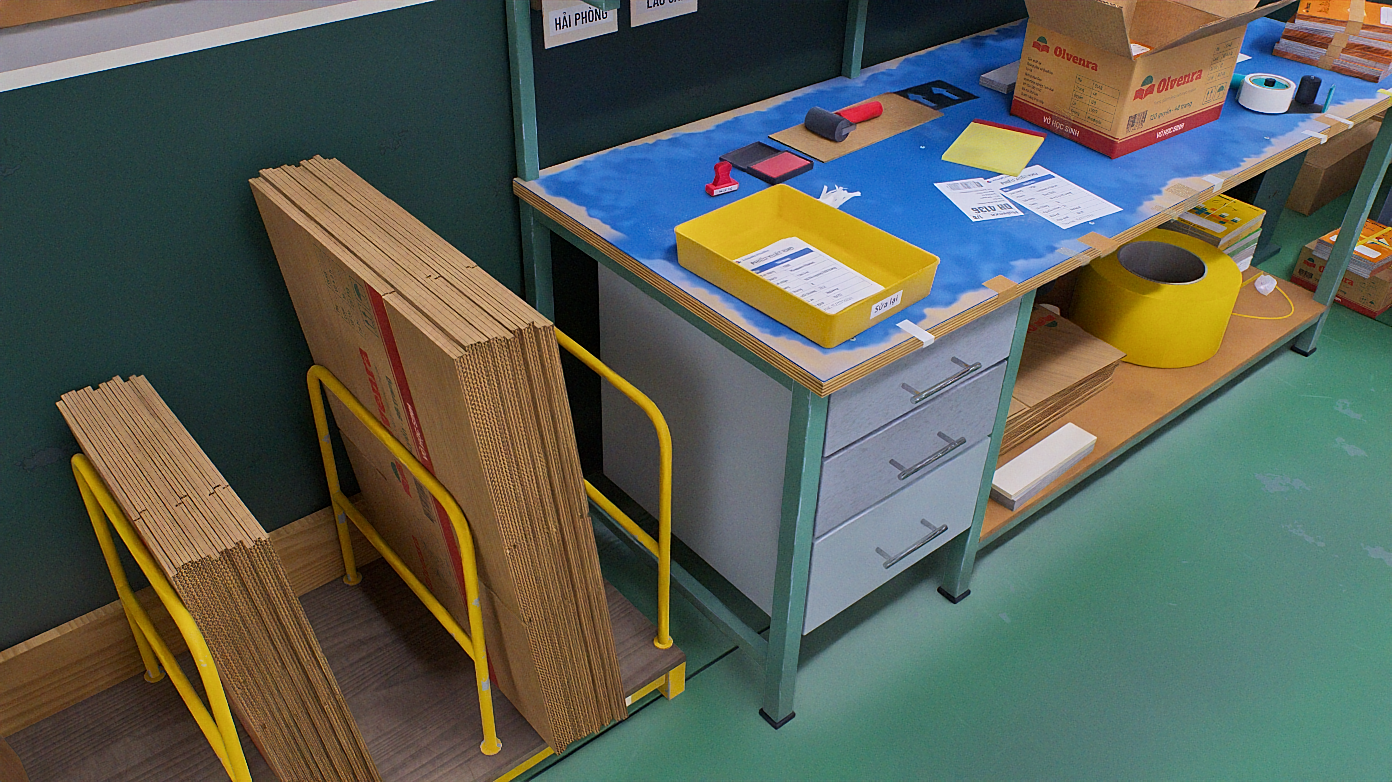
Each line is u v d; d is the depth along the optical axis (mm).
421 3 1890
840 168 2218
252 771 1936
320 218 1674
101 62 1622
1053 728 2172
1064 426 2579
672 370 2058
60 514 1903
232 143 1797
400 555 2211
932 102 2486
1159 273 3002
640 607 2388
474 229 2172
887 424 1905
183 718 2018
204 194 1807
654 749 2112
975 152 2271
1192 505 2687
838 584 2044
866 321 1751
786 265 1909
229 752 1594
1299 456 2842
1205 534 2609
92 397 1750
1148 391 2767
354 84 1881
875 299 1736
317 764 1810
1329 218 3856
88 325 1786
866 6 2501
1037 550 2554
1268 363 3162
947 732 2159
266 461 2115
